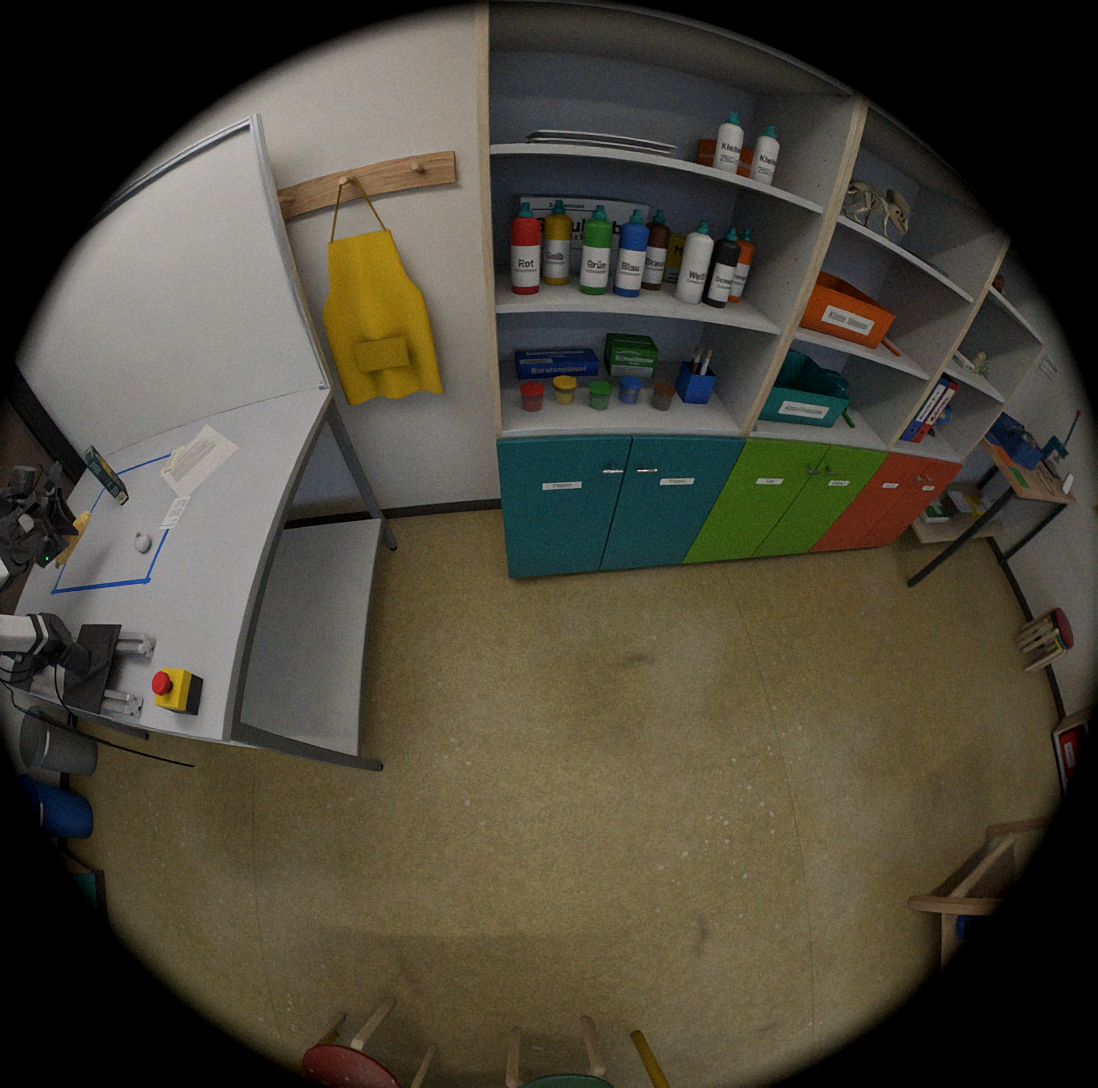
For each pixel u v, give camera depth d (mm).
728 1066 480
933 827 903
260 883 844
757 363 829
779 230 582
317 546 1355
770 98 362
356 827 1024
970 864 734
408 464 1467
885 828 956
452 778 1147
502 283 734
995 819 815
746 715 1270
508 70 387
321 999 625
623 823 1077
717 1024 615
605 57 358
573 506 1159
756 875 942
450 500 1680
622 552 1409
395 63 328
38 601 518
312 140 449
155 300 547
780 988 663
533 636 1436
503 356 1107
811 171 406
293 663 1102
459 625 1450
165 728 435
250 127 297
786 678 1344
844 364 1133
